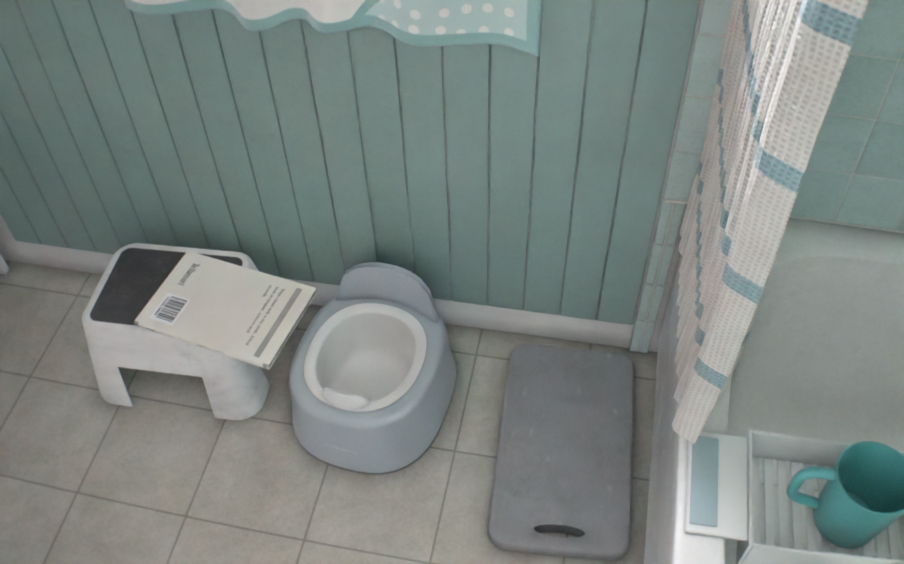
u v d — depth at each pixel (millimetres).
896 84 1170
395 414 1497
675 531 1049
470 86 1329
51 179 1689
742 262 847
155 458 1612
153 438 1641
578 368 1699
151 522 1524
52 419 1669
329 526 1521
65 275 1925
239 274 1611
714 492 1070
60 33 1387
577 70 1269
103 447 1628
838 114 1233
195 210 1681
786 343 1461
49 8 1349
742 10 936
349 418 1492
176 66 1402
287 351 1778
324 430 1523
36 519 1524
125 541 1499
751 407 1483
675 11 1161
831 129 1254
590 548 1452
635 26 1192
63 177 1678
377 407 1501
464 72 1310
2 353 1779
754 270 841
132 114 1507
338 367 1673
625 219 1486
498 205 1518
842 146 1273
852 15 604
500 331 1806
